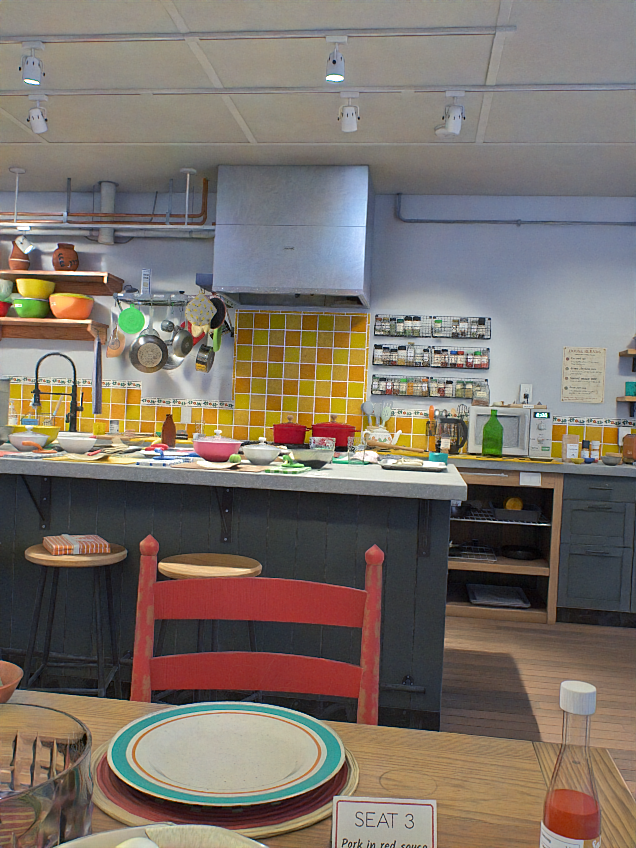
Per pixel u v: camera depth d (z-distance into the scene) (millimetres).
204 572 2347
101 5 2902
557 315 5066
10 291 5426
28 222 5224
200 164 4745
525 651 3902
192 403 5394
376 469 2954
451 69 3297
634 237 4995
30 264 5553
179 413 5408
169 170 4895
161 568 2419
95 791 779
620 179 4656
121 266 5461
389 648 2802
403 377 5206
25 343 5566
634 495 4370
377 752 912
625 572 4382
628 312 5006
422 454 4510
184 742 890
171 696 2911
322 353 5267
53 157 4742
